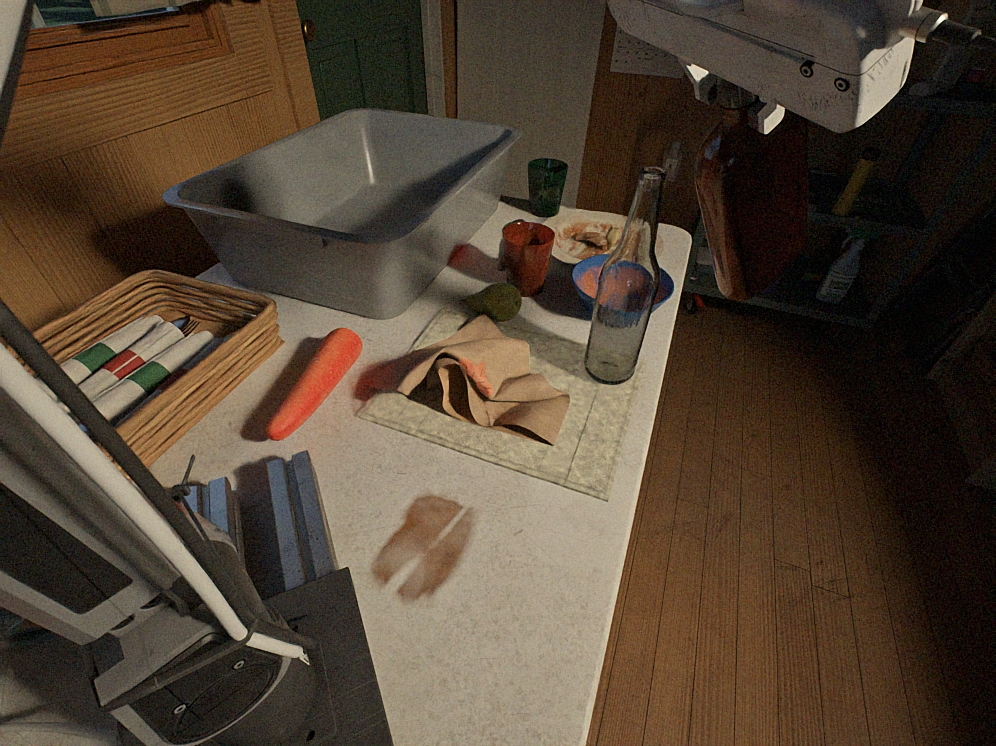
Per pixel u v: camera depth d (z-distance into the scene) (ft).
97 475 0.381
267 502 1.615
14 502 0.446
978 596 3.834
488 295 2.256
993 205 5.557
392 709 1.191
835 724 3.196
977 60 5.080
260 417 1.895
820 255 6.800
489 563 1.470
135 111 3.204
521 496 1.647
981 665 3.469
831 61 0.791
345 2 5.071
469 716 1.183
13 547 0.466
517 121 6.990
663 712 3.231
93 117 2.993
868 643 3.566
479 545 1.513
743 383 5.624
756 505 4.419
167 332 2.085
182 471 1.702
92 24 2.984
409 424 1.861
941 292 6.521
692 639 3.569
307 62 4.427
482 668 1.260
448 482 1.684
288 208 2.933
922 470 4.737
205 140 3.764
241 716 0.794
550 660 1.276
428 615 1.356
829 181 5.793
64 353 2.009
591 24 6.032
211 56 3.635
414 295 2.448
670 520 4.293
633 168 7.021
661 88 6.286
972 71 4.515
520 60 6.545
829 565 4.006
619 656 3.478
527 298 2.539
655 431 5.061
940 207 4.735
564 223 3.076
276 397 1.977
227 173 2.528
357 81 5.619
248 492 1.643
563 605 1.381
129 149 3.276
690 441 4.967
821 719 3.215
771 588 3.857
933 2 4.947
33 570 0.491
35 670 1.243
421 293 2.560
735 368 5.818
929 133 5.502
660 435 5.021
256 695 0.780
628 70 6.279
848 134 5.858
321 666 1.108
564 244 2.962
